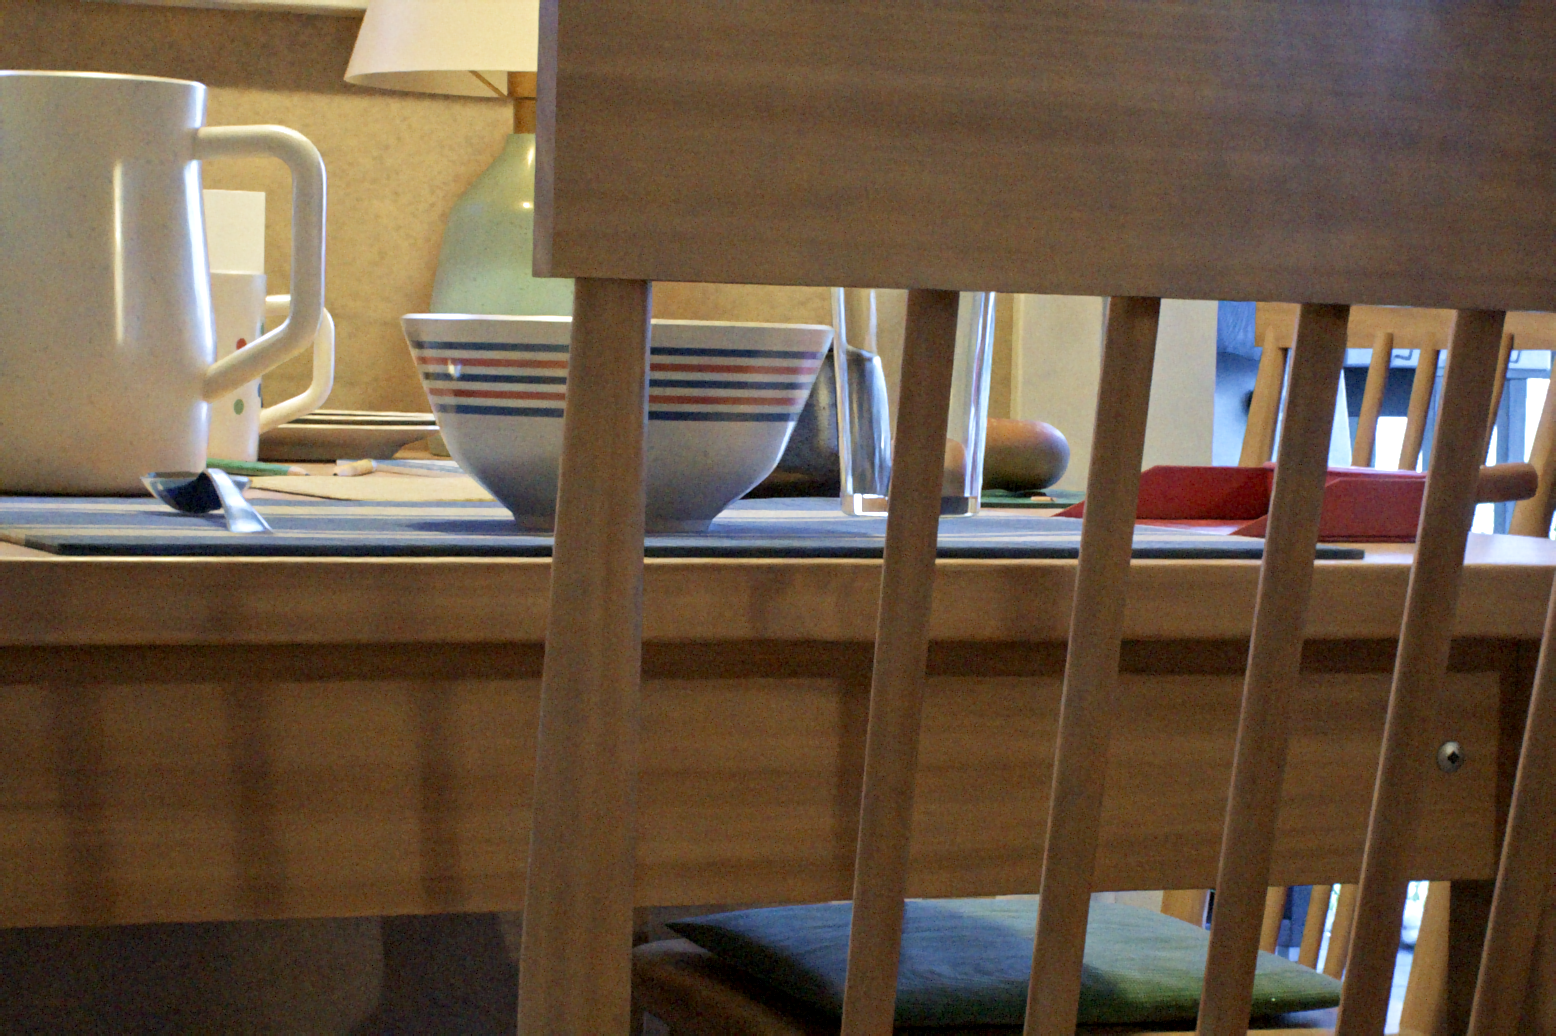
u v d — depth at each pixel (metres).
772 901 1.245
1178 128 0.881
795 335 1.289
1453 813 1.344
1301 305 0.920
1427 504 0.958
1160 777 1.298
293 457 2.067
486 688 1.204
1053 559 1.229
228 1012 2.432
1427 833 1.341
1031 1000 0.938
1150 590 1.227
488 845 1.207
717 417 1.280
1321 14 0.896
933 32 0.855
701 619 1.167
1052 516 1.520
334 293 2.435
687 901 1.234
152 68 2.382
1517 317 2.154
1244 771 0.942
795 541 1.229
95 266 1.515
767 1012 2.088
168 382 1.534
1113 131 0.874
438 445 2.244
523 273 2.212
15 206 1.516
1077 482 2.630
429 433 2.091
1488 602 1.276
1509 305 0.927
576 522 0.851
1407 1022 2.092
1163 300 2.690
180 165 1.545
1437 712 0.969
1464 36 0.916
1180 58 0.880
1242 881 0.946
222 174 2.403
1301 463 0.924
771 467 1.322
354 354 2.442
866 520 1.432
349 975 2.461
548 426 1.273
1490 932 1.011
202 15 2.393
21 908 1.150
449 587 1.136
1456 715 1.343
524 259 2.214
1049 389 2.619
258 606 1.113
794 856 1.247
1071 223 0.871
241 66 2.404
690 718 1.231
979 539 1.299
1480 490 1.514
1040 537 1.319
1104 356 0.904
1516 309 0.928
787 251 0.846
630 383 0.845
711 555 1.183
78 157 1.516
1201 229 0.885
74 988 2.393
